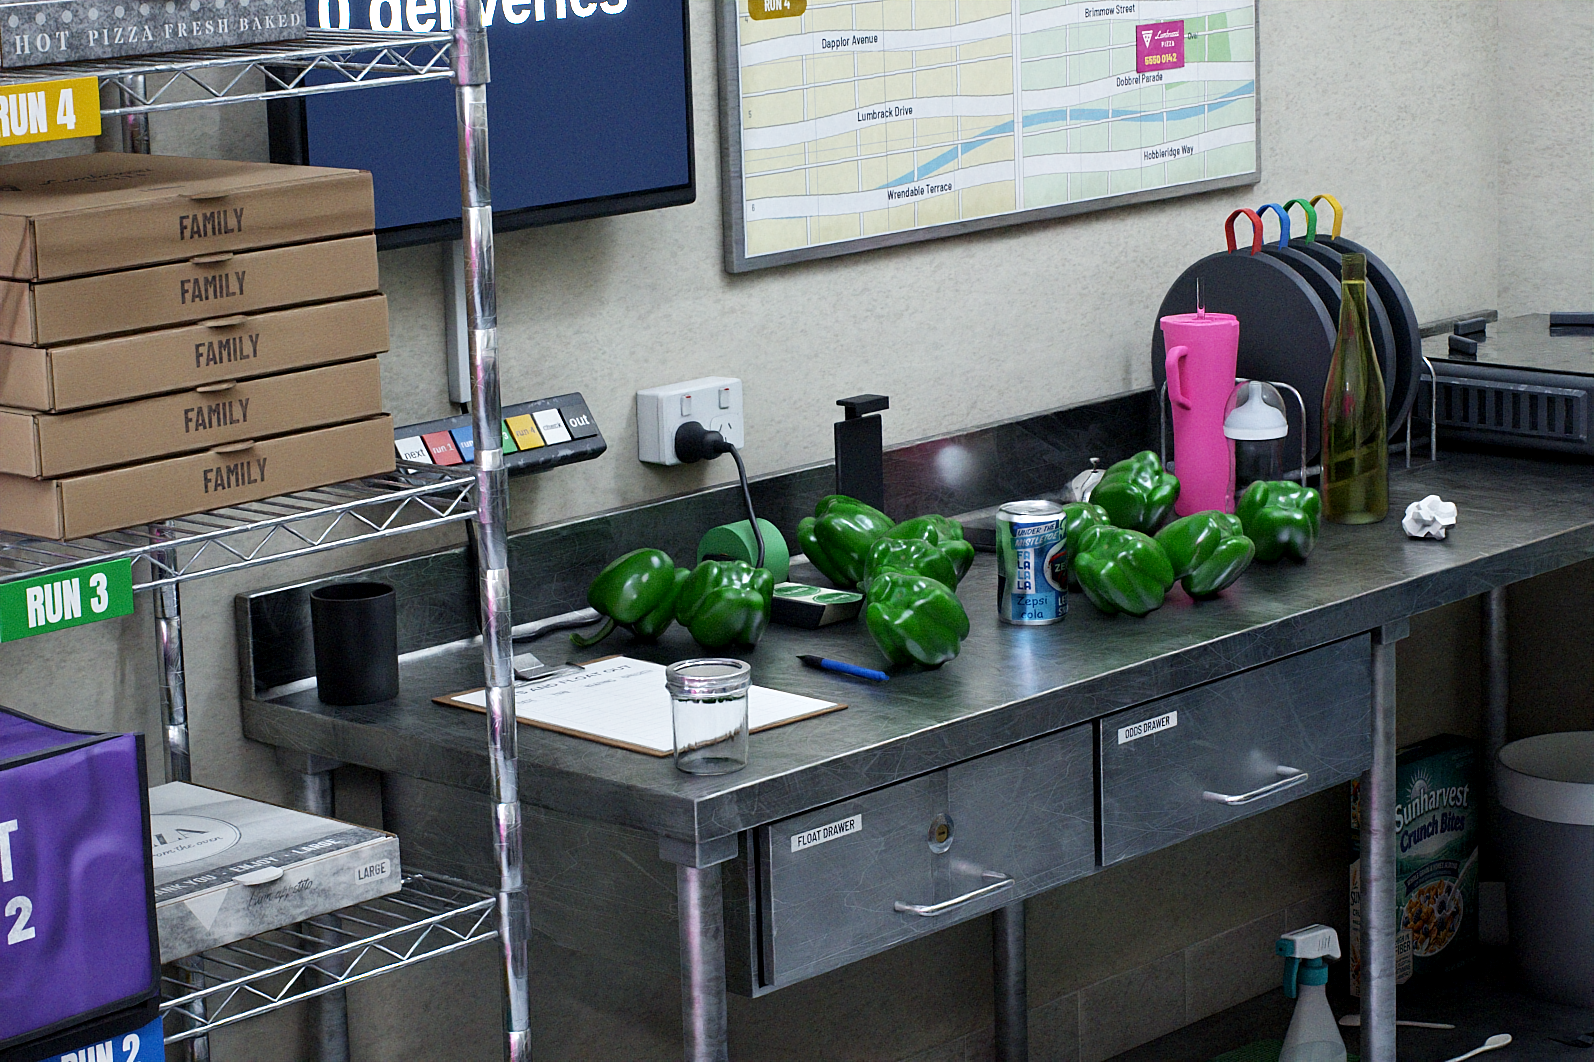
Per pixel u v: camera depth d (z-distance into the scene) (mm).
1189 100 4563
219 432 3057
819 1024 4294
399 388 3736
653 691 3583
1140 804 3698
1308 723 3888
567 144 3739
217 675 3612
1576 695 5146
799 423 4158
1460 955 4918
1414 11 4912
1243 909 4862
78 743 2890
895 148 4193
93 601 2883
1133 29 4471
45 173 3204
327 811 3643
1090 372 4514
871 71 4151
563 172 3739
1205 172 4601
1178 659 3696
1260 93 4694
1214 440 4288
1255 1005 4827
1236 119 4634
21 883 2848
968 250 4330
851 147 4142
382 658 3588
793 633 3819
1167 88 4530
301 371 3113
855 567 3990
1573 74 4990
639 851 3422
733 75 4001
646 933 3433
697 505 4026
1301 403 4368
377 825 3780
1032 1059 4570
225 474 3065
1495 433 4603
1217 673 3745
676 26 3828
